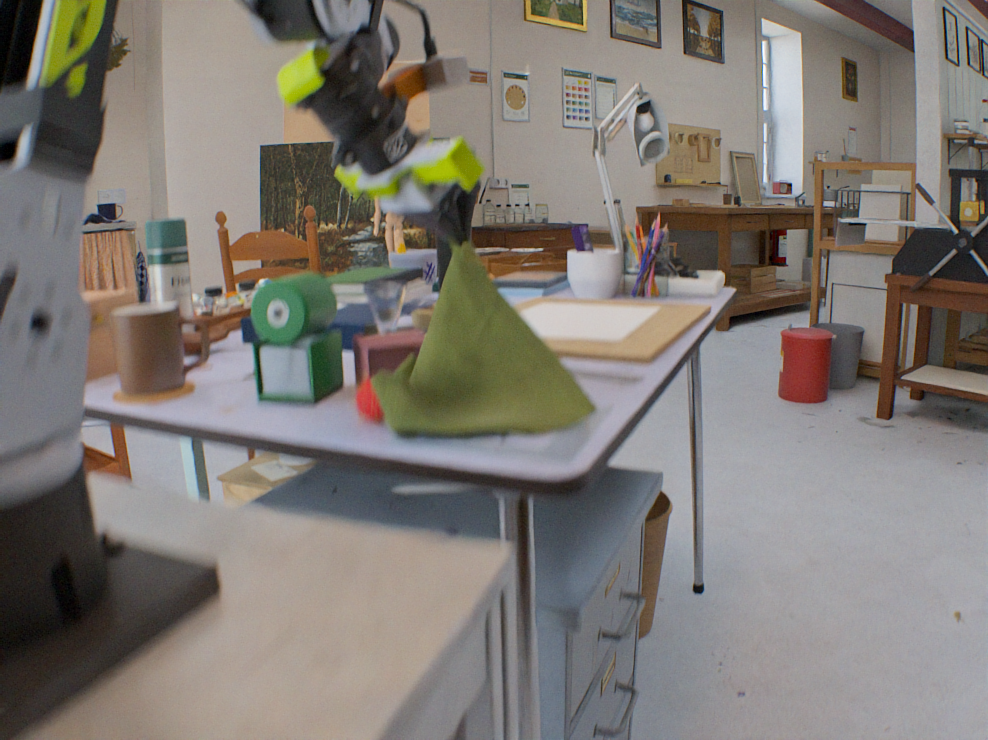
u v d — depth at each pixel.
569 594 0.713
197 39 3.318
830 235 6.087
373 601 0.317
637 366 0.848
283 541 0.376
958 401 3.208
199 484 1.279
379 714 0.241
